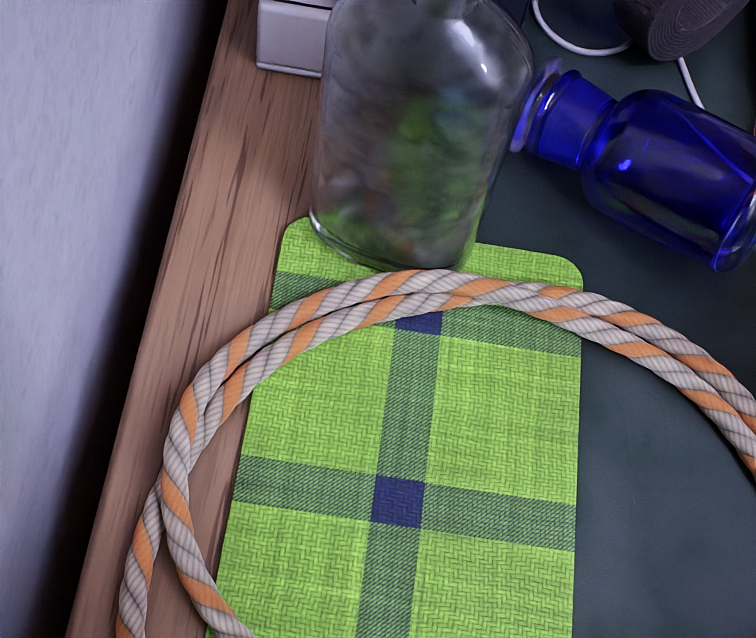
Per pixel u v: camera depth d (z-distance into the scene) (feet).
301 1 1.597
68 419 1.425
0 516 1.175
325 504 1.367
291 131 1.648
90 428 1.576
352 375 1.457
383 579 1.330
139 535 1.298
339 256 1.543
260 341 1.435
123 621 1.252
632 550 1.391
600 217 1.635
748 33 1.855
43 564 1.417
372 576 1.330
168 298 1.489
